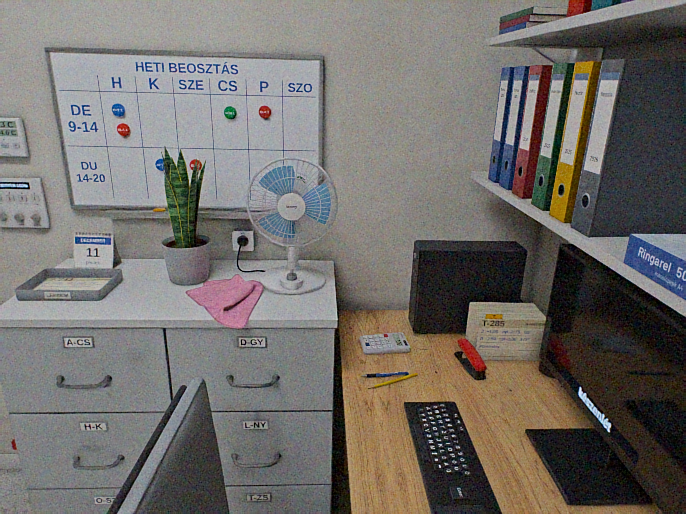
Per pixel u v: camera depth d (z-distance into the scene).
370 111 1.596
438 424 1.173
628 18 0.817
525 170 1.212
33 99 1.534
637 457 0.891
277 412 1.416
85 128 1.557
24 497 1.864
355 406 1.257
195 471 1.002
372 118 1.604
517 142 1.282
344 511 1.843
